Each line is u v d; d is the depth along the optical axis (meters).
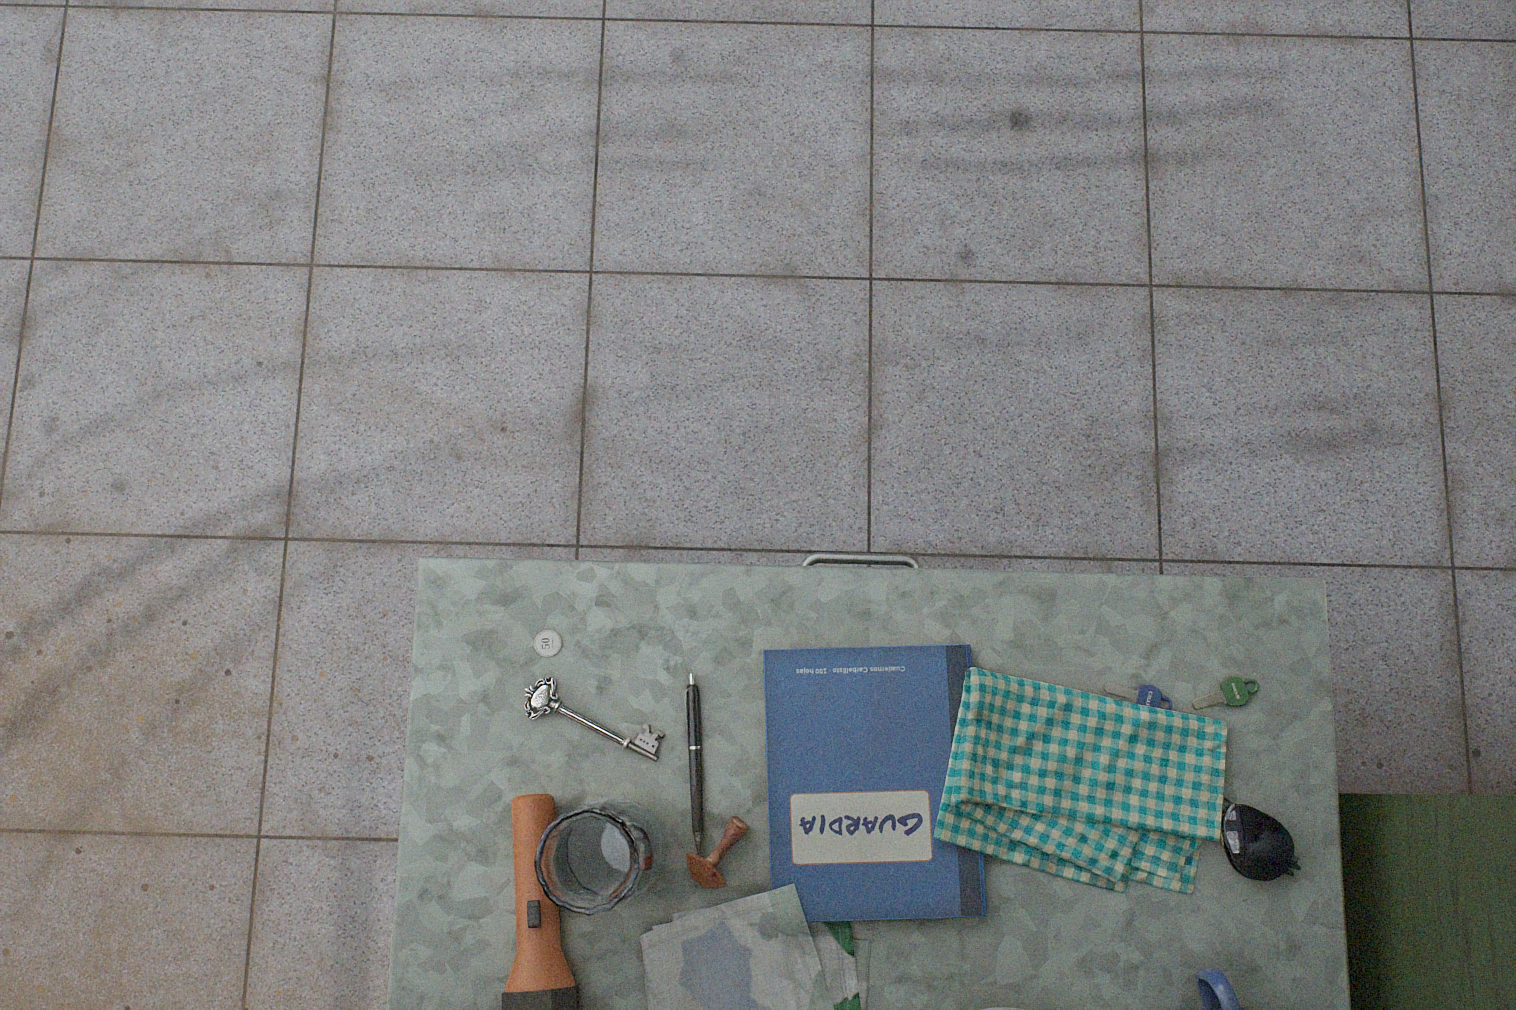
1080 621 1.149
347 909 1.849
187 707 1.901
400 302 2.019
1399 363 2.009
